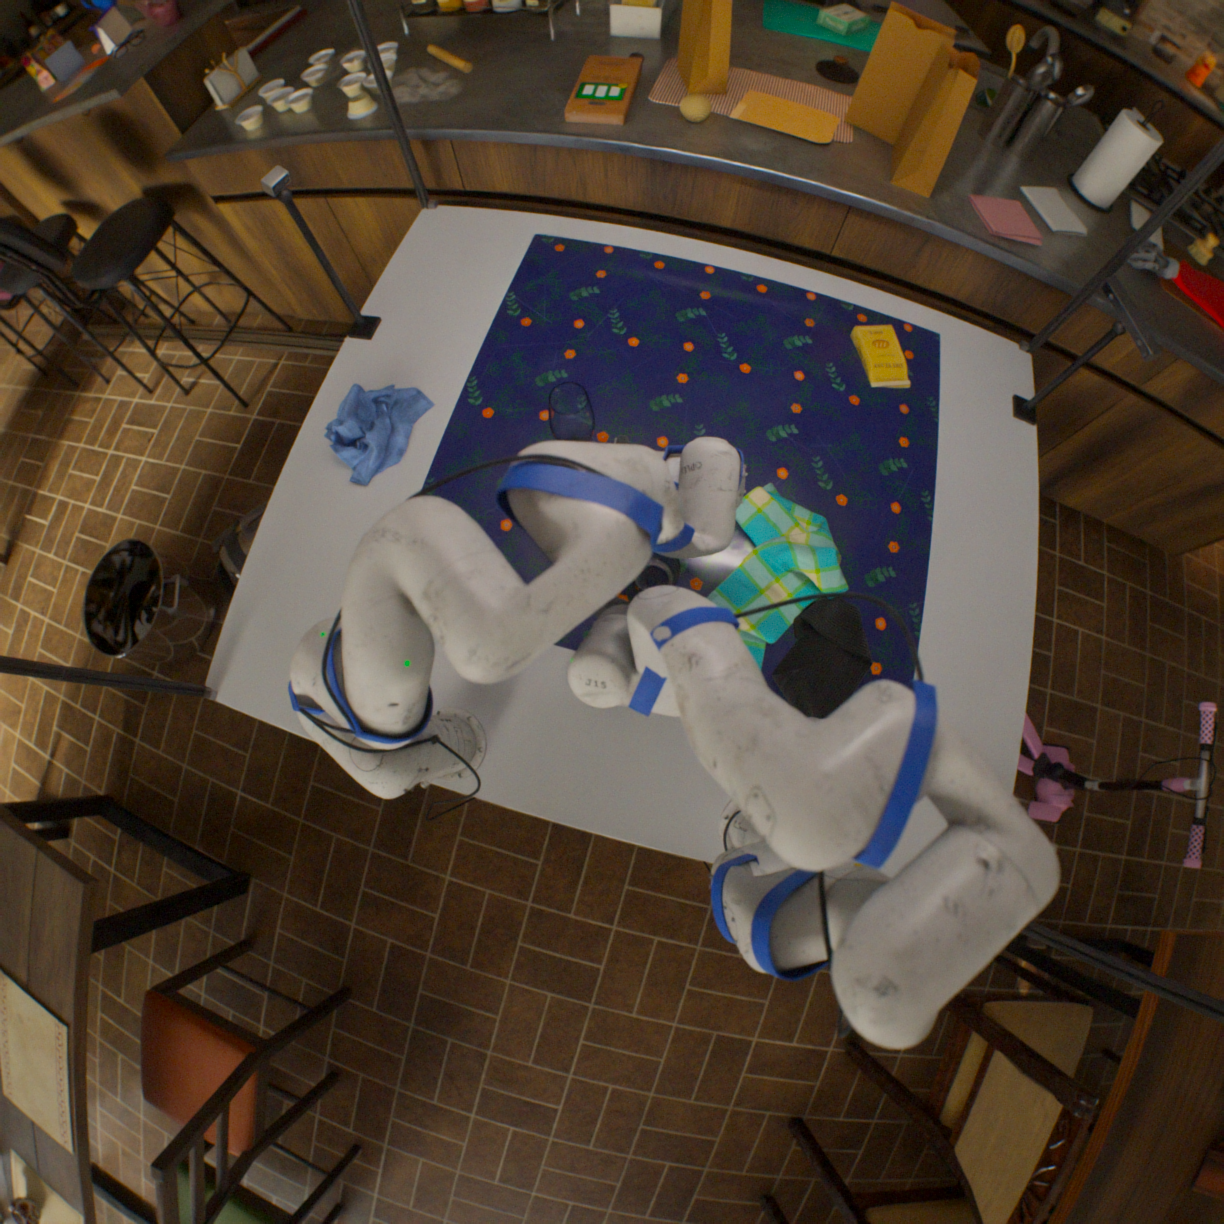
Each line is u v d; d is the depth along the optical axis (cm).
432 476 95.9
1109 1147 64.5
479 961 145.2
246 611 91.4
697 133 90.5
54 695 160.1
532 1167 130.8
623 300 103.4
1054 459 142.3
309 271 149.3
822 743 32.3
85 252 111.3
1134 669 160.0
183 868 148.9
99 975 139.2
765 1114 134.4
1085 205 90.5
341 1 113.3
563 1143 132.9
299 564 93.0
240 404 182.0
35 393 189.6
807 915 42.8
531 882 150.0
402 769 56.6
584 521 39.2
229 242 147.4
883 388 99.4
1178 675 159.2
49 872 77.5
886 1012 25.2
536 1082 137.4
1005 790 28.3
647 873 150.4
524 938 146.7
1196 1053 67.4
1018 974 126.9
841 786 29.9
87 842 149.4
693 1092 136.5
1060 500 160.3
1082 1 133.1
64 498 176.6
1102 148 78.2
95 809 144.4
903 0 130.7
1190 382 90.8
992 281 95.2
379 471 95.5
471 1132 133.4
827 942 34.7
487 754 86.5
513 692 88.5
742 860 54.1
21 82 87.8
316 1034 139.1
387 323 103.2
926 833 83.3
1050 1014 96.9
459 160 102.0
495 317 102.8
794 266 105.7
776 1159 130.6
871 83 80.7
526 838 152.5
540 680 88.8
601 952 145.9
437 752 66.5
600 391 99.0
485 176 106.0
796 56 99.0
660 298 103.4
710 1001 142.6
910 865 30.9
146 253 113.8
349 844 151.8
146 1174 121.3
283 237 133.6
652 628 47.6
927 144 77.7
